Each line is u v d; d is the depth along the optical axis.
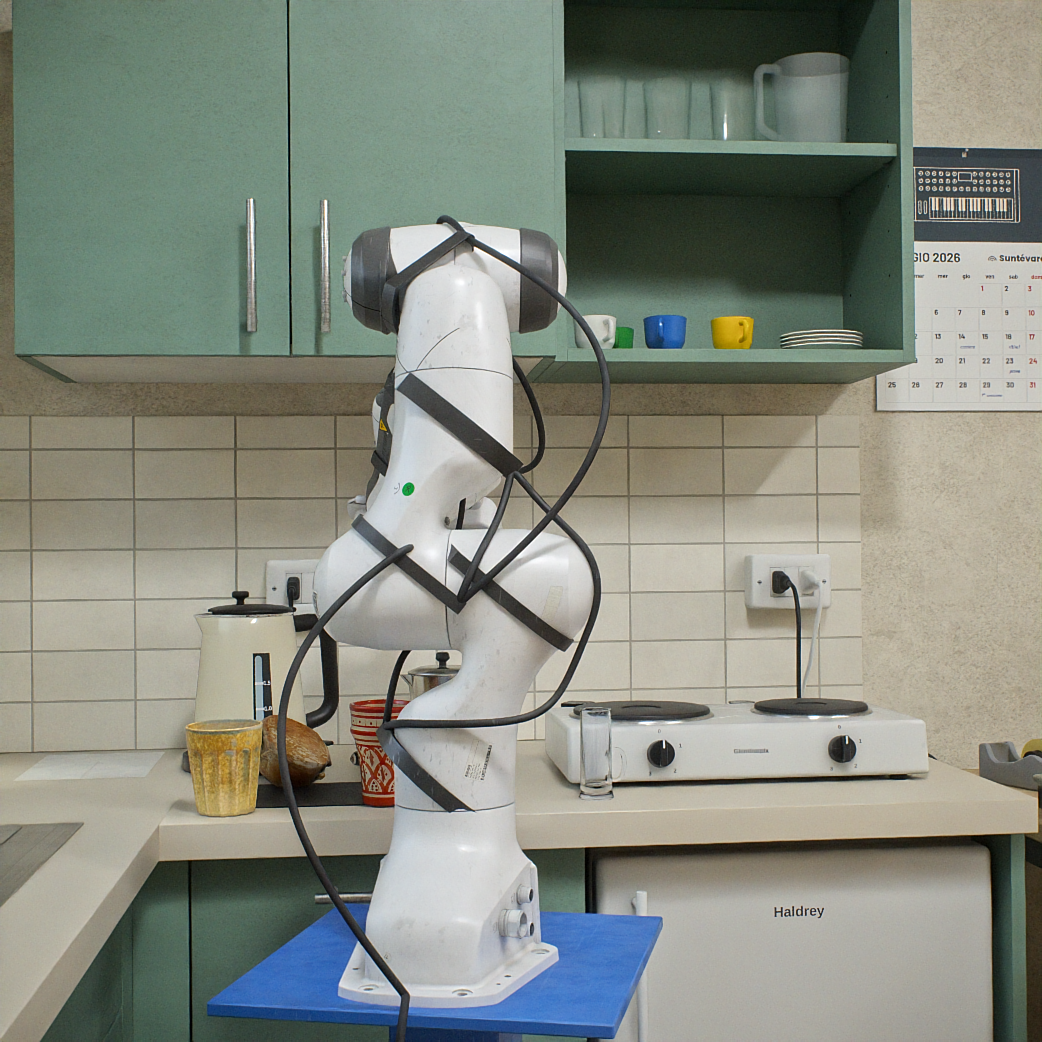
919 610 2.363
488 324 1.352
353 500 1.974
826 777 1.907
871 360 2.068
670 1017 1.736
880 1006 1.763
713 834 1.696
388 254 1.430
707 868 1.742
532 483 2.292
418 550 1.317
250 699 1.973
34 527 2.212
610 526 2.305
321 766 1.855
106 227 1.910
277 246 1.933
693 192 2.293
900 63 2.078
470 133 1.962
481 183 1.963
